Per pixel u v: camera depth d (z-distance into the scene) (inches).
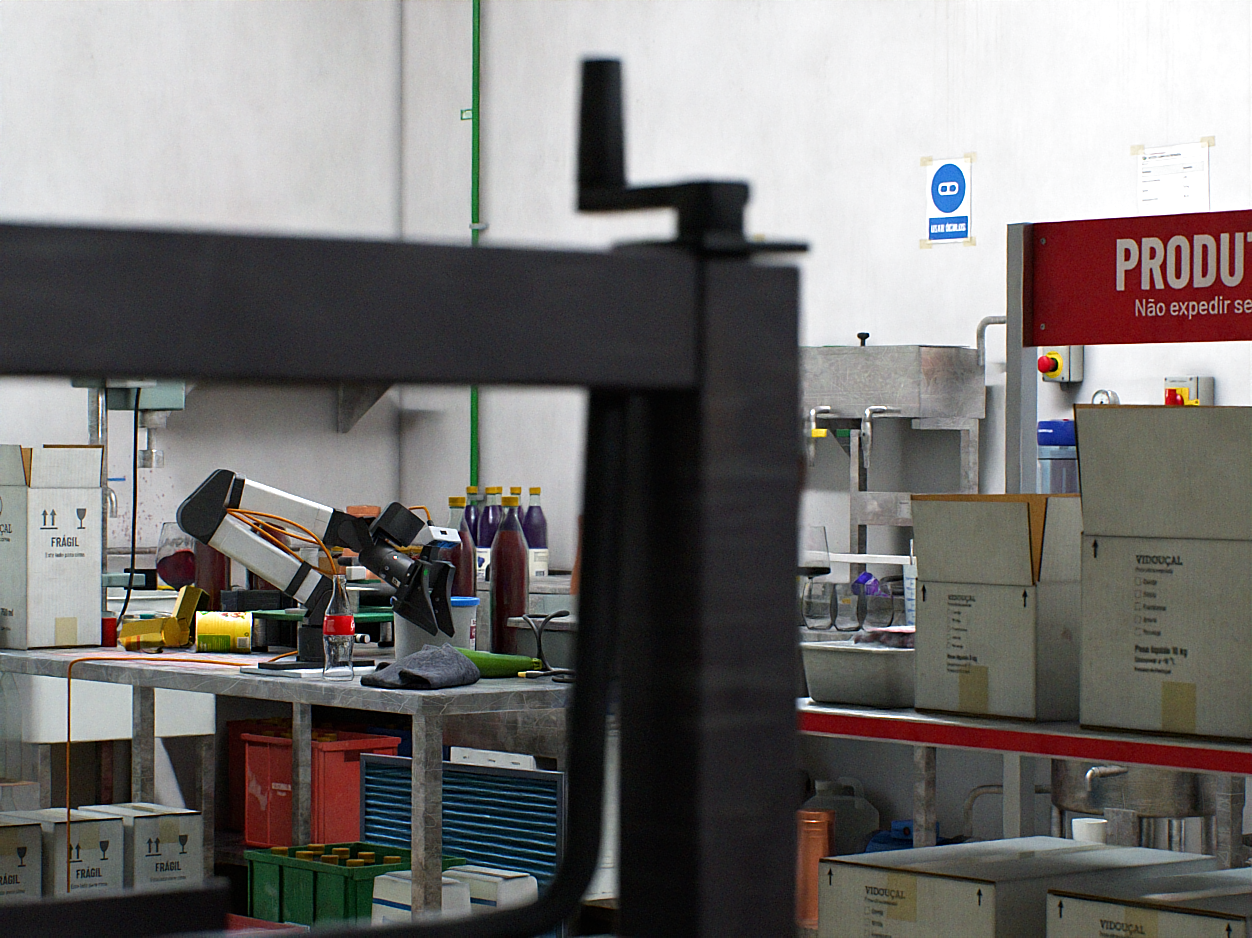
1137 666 151.80
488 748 353.22
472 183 393.33
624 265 49.19
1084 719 154.15
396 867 257.55
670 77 369.34
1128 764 150.17
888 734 161.47
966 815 315.26
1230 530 147.87
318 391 399.66
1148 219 174.99
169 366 44.57
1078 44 324.56
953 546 161.65
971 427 328.97
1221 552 148.28
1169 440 149.99
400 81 406.40
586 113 53.05
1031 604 158.01
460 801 279.84
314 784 362.77
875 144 345.41
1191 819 314.10
